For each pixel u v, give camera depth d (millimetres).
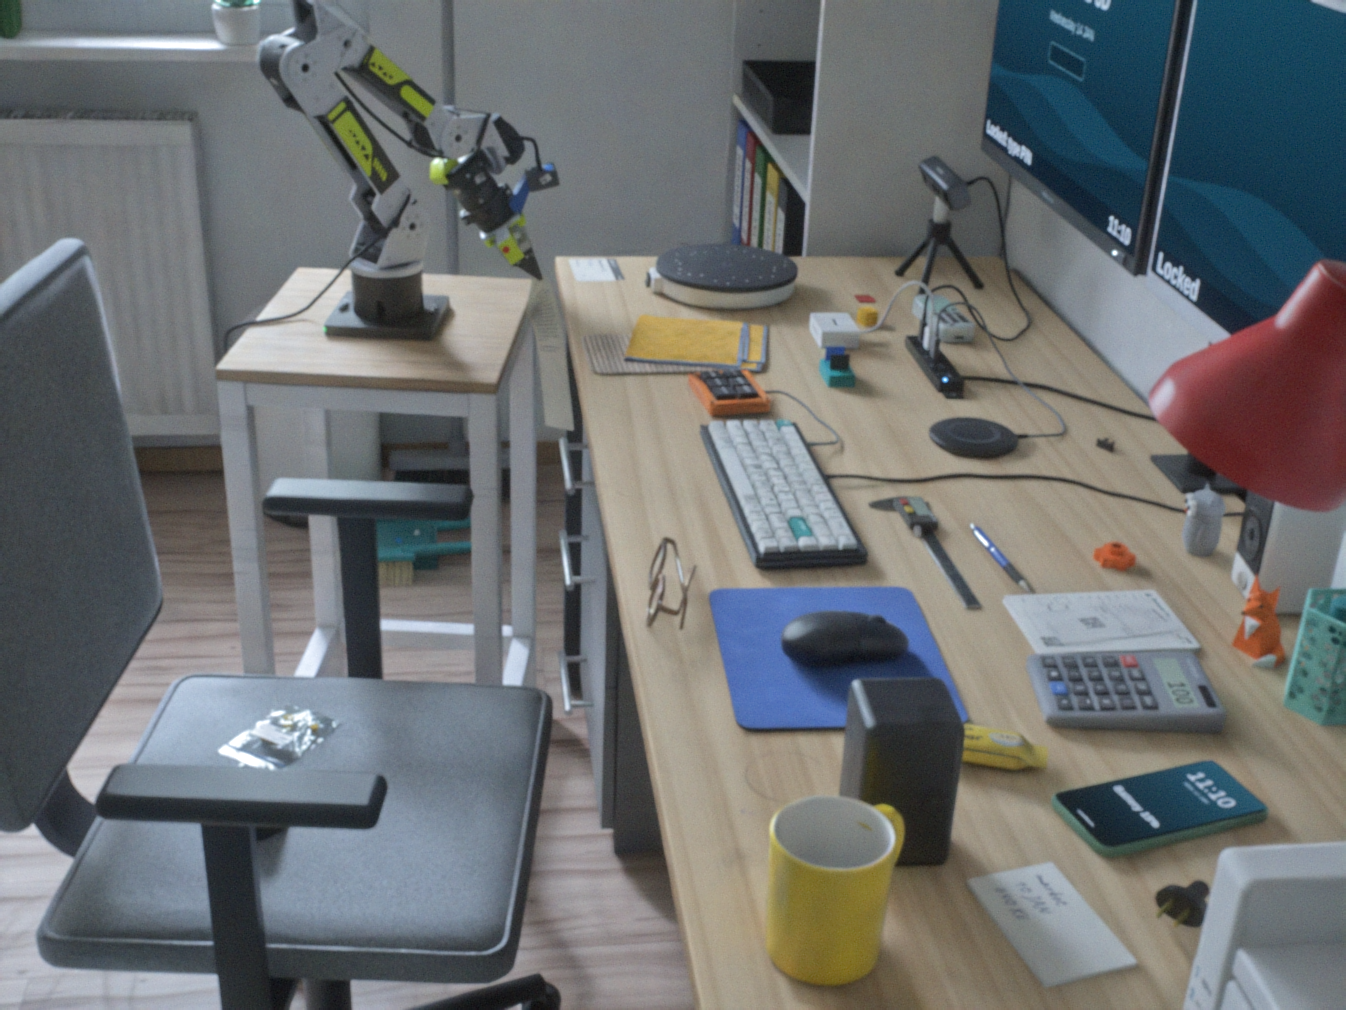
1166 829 1185
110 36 2965
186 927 1478
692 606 1475
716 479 1723
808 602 1482
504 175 3228
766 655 1395
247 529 2097
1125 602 1498
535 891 2239
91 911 1488
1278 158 1376
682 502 1669
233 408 2023
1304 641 1462
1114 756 1285
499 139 2161
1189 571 1576
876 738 1094
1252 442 958
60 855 2268
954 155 2466
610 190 3269
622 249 3326
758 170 2946
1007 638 1446
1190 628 1475
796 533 1570
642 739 2241
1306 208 1333
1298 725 1336
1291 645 1454
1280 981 833
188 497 3296
